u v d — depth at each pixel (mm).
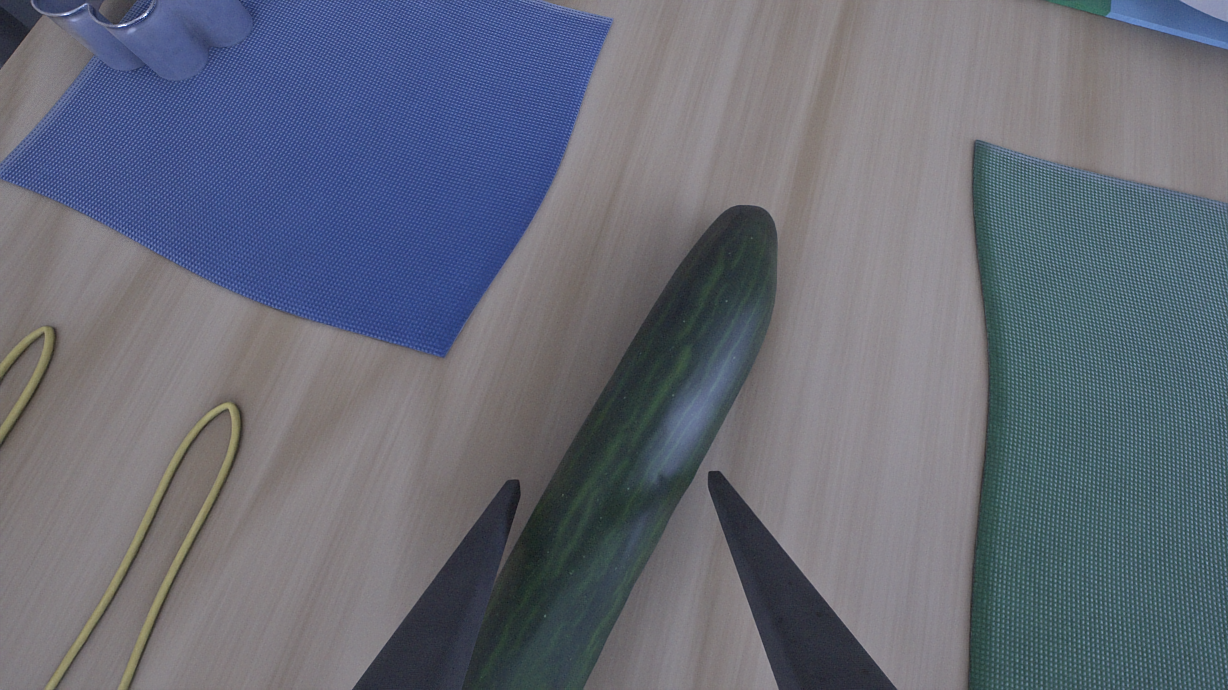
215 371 166
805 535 158
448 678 81
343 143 190
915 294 180
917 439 166
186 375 166
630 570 127
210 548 152
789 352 173
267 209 181
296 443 161
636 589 152
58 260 175
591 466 126
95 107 190
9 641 144
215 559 151
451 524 156
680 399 129
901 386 171
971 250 185
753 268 144
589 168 190
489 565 108
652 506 127
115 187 182
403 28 204
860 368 172
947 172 194
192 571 150
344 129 191
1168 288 182
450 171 187
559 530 122
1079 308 179
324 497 157
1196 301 181
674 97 200
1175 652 151
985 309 179
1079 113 203
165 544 152
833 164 194
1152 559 157
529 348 171
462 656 88
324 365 168
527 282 178
